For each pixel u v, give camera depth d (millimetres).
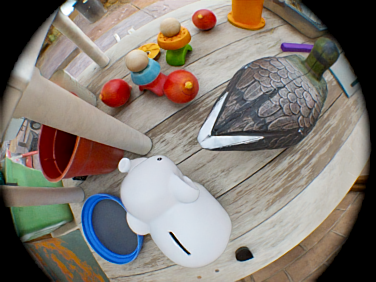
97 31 1832
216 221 174
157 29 399
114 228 307
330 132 237
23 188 172
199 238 152
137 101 356
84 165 216
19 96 53
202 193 208
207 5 383
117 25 1716
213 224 168
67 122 123
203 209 178
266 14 327
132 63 240
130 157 333
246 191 269
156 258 280
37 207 492
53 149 250
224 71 320
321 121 248
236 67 315
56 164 241
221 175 285
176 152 312
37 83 74
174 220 162
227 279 236
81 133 151
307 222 220
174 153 312
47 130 234
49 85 91
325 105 248
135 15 1672
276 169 261
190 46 334
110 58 420
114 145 221
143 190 160
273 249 229
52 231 744
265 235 241
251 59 311
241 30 333
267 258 227
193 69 338
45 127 228
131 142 248
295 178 248
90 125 154
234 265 241
